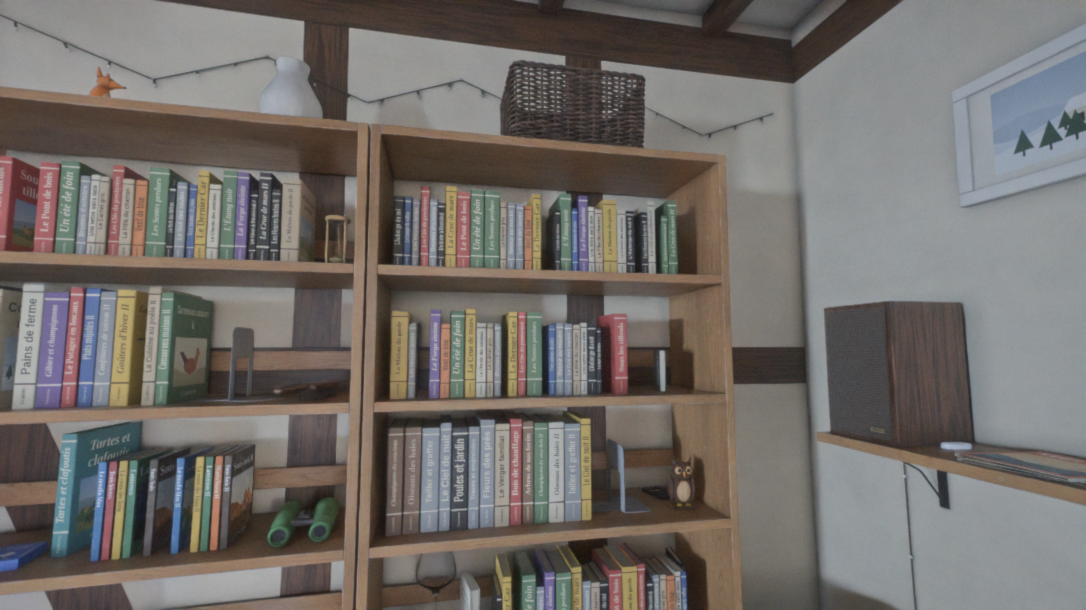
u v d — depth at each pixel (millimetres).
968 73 1152
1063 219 975
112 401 1005
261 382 1287
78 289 1009
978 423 1116
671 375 1506
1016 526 1045
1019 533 1040
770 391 1596
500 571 1177
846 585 1464
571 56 1549
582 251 1238
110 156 1237
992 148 1083
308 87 1181
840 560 1485
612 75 1244
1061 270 976
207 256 1062
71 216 1017
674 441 1481
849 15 1485
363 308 1059
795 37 1709
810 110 1631
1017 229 1049
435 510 1115
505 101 1285
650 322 1530
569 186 1451
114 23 1290
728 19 1574
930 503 1220
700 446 1335
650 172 1339
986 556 1100
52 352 990
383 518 1197
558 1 1489
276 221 1094
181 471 1017
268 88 1138
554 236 1239
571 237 1247
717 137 1635
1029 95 1020
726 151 1638
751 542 1537
